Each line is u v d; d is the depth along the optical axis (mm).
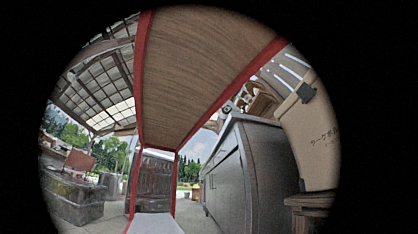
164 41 124
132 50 1108
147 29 74
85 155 914
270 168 286
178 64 200
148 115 432
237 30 77
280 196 236
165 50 151
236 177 383
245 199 286
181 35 111
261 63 132
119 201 1259
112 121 3341
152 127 538
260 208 231
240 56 149
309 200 98
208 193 1034
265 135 352
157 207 996
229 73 214
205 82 262
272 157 305
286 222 186
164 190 1133
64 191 262
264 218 214
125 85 2152
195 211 1324
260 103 646
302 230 88
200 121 447
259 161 301
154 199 999
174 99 344
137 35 82
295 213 140
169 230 305
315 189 103
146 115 430
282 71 340
